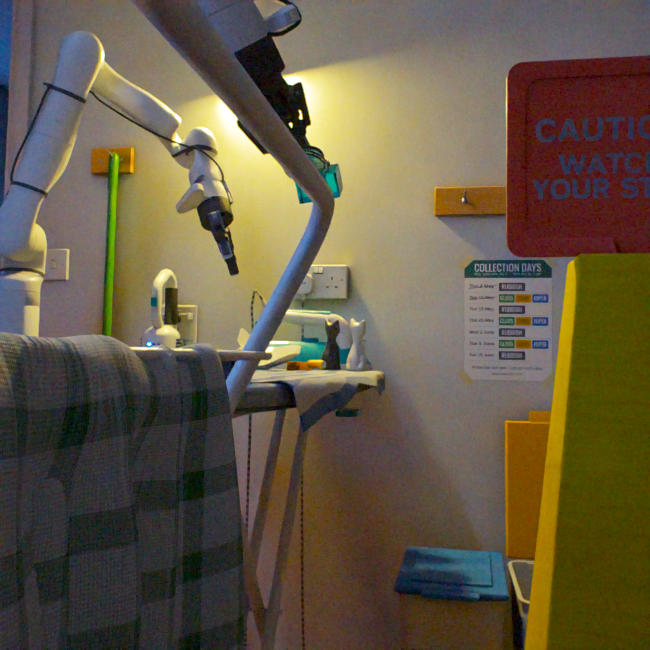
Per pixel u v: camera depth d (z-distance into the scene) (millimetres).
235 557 391
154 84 2031
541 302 1811
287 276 545
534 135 949
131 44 2052
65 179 2059
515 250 941
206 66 267
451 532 1813
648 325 859
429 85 1897
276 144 367
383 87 1918
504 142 1854
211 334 1954
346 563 1852
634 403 847
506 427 1764
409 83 1907
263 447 1909
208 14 882
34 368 230
